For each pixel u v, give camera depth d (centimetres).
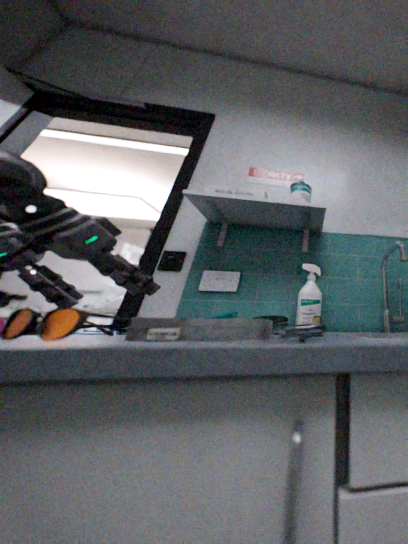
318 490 21.0
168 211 88.8
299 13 120.3
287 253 91.4
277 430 22.3
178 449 20.4
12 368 19.2
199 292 78.8
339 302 86.9
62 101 104.5
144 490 18.9
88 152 218.2
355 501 21.2
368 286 92.1
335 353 24.6
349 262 95.1
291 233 95.6
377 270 96.0
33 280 37.7
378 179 120.2
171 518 18.6
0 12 98.8
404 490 22.3
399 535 20.8
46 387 20.4
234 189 80.7
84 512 17.8
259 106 126.5
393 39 130.7
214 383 22.9
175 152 215.7
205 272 81.2
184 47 135.4
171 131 120.0
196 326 31.5
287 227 95.7
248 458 21.0
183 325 31.3
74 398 20.5
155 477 19.4
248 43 133.2
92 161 230.2
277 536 19.3
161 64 125.7
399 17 121.5
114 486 18.7
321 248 95.3
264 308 80.7
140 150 215.2
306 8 118.3
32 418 19.5
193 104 117.4
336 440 24.6
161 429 20.7
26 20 107.5
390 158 129.2
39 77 105.7
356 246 99.1
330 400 24.3
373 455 22.9
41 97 102.7
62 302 40.4
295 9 118.8
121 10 119.7
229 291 80.2
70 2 116.9
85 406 20.4
